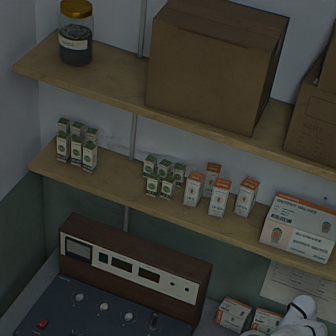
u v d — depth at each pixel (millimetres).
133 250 2071
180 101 1596
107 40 1804
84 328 2106
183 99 1589
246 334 2216
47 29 1853
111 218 2284
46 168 1971
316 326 1895
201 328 2274
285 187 1918
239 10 1545
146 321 2154
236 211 1934
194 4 1537
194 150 1950
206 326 2282
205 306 2341
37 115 2068
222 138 1600
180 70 1537
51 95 2010
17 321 2200
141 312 2176
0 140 1911
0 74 1780
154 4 1681
